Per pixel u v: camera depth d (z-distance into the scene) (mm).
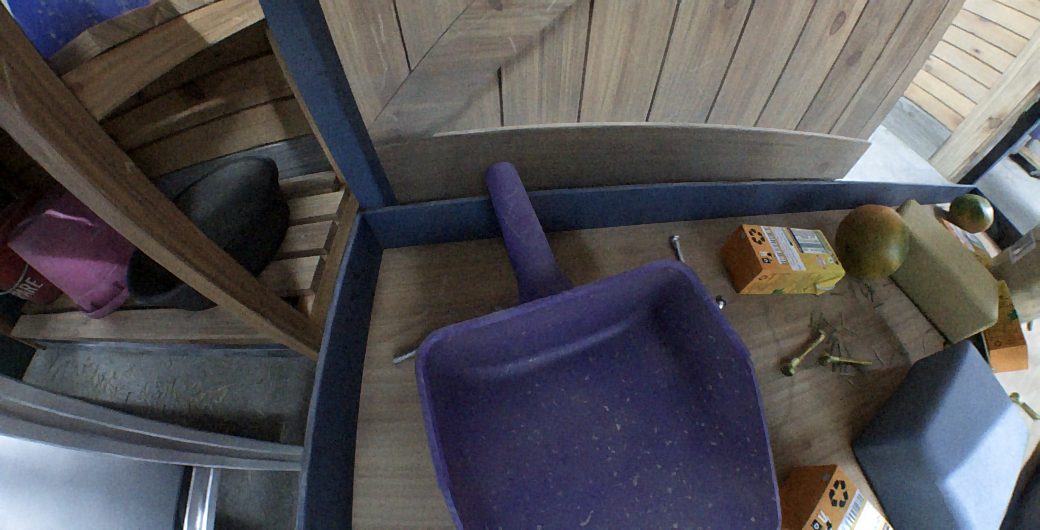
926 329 196
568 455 166
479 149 507
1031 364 142
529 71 420
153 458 123
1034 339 158
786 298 231
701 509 137
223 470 305
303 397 389
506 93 446
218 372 397
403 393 191
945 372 123
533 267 171
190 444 161
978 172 284
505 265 257
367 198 224
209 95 380
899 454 110
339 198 499
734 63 418
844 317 215
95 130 106
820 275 204
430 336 128
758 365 196
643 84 451
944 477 82
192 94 366
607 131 504
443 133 483
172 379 377
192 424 337
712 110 497
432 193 575
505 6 327
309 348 366
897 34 331
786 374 184
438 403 126
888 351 189
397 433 175
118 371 365
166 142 416
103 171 116
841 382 180
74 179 100
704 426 153
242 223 457
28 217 215
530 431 175
